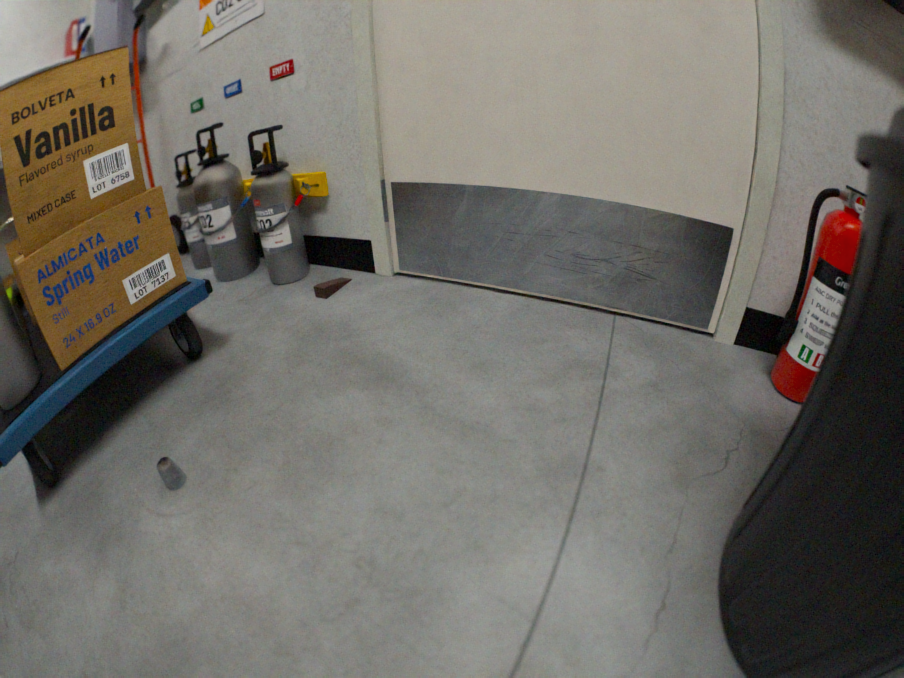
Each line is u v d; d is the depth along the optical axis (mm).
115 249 516
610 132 657
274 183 931
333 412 646
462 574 404
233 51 874
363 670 298
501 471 534
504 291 984
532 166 770
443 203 908
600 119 651
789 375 560
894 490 103
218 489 498
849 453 163
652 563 381
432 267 1022
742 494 433
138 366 772
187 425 610
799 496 218
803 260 484
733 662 233
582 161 716
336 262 1157
